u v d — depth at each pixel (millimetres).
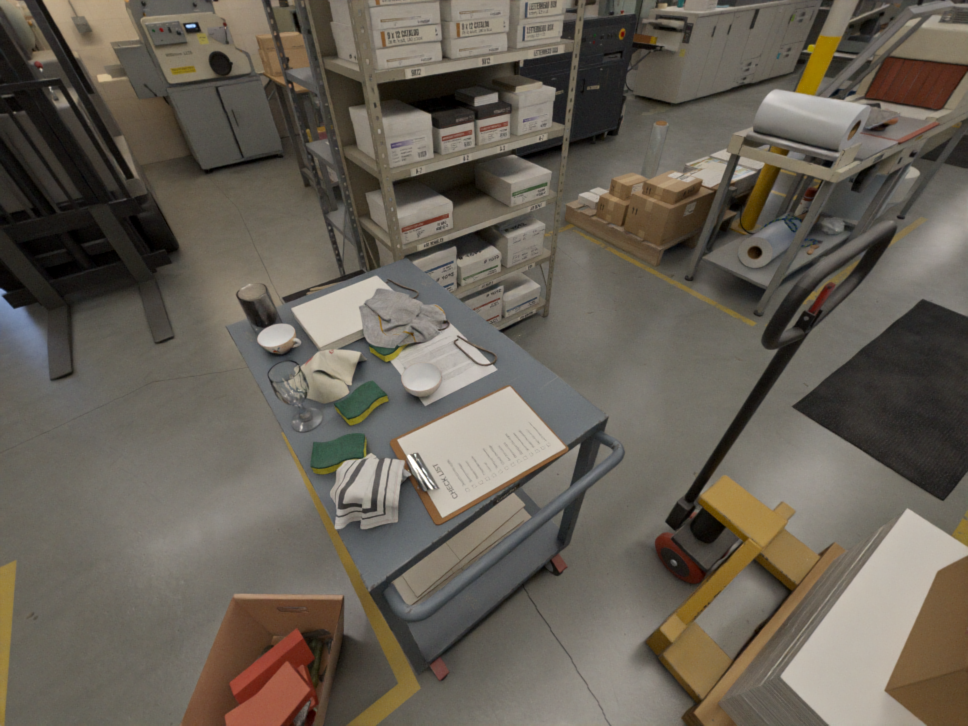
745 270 2562
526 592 1485
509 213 1952
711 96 6211
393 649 1372
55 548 1634
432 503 821
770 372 974
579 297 2726
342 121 1690
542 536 1439
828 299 912
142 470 1875
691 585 1489
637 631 1393
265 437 1988
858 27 3655
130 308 2750
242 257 3185
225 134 4319
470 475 861
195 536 1655
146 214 2936
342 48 1467
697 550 1364
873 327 2452
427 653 1207
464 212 1963
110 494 1794
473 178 2196
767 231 2517
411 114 1529
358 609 1458
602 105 4522
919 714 853
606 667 1325
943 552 1091
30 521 1715
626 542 1601
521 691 1287
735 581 1495
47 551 1626
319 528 1667
